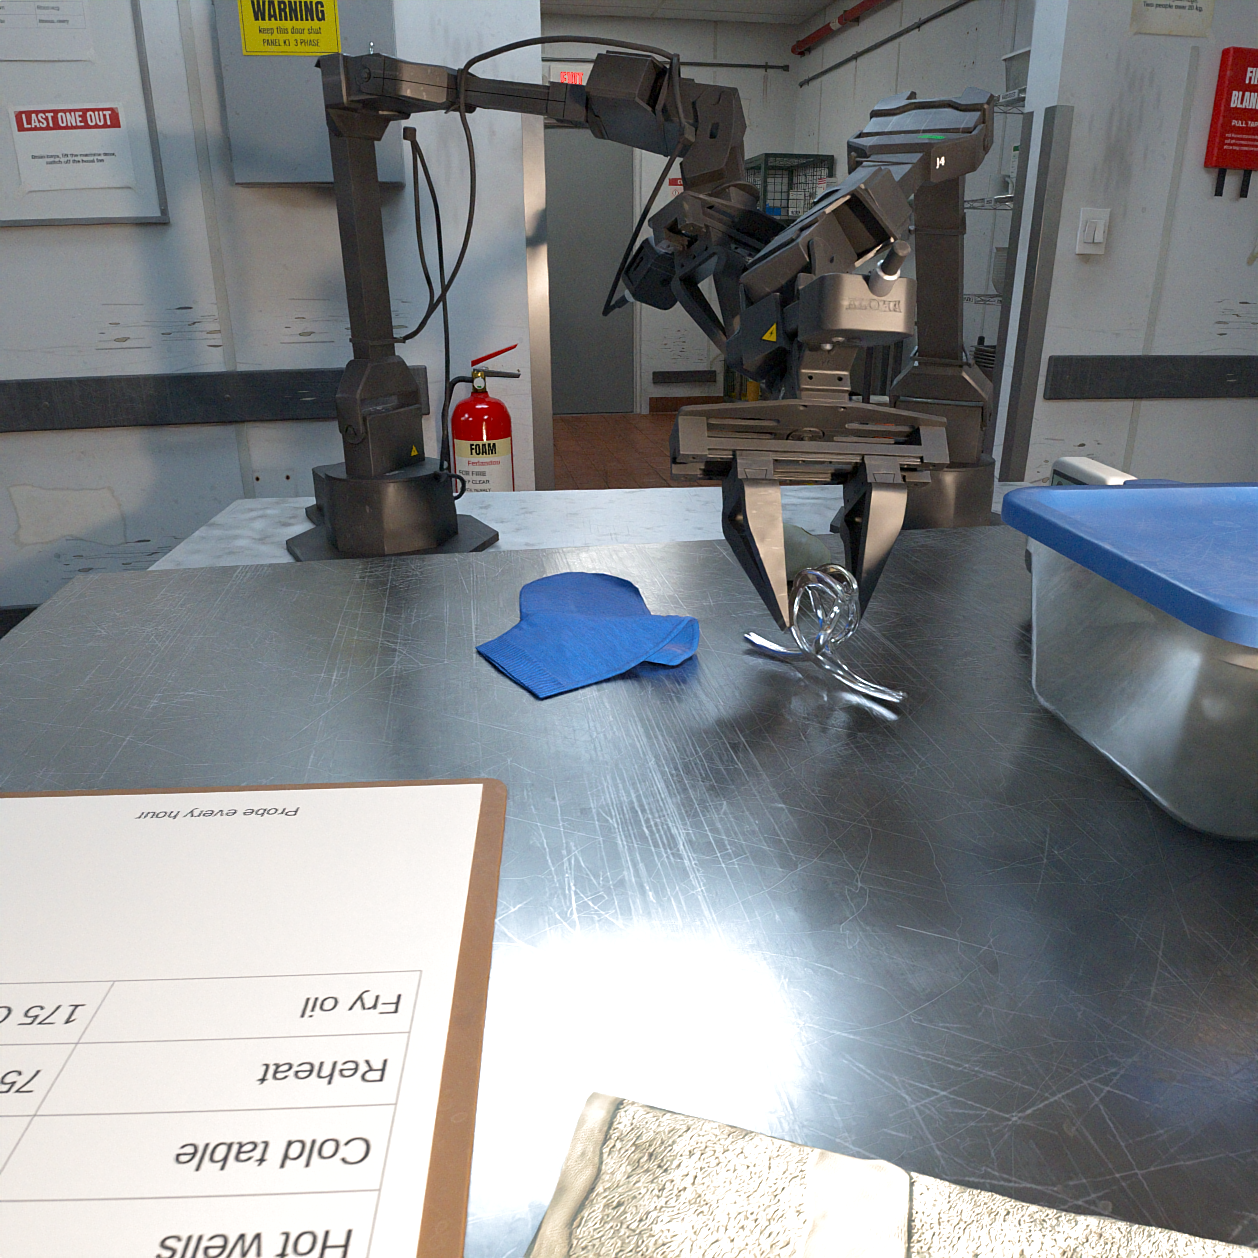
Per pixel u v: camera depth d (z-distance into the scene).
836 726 0.446
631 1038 0.266
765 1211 0.196
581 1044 0.264
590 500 1.162
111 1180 0.216
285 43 1.887
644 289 0.757
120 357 2.143
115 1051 0.253
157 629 0.566
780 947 0.301
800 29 6.516
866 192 0.545
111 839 0.349
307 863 0.336
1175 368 2.598
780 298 0.510
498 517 1.086
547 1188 0.221
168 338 2.147
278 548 0.973
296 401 2.228
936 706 0.465
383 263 0.893
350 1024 0.264
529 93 0.748
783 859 0.346
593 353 7.215
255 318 2.166
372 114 0.834
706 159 0.685
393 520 0.912
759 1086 0.249
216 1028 0.262
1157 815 0.371
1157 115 2.353
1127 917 0.313
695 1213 0.196
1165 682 0.490
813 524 1.054
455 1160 0.225
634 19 6.331
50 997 0.272
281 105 1.927
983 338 4.331
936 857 0.347
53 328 2.095
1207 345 2.614
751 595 0.621
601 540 0.995
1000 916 0.314
